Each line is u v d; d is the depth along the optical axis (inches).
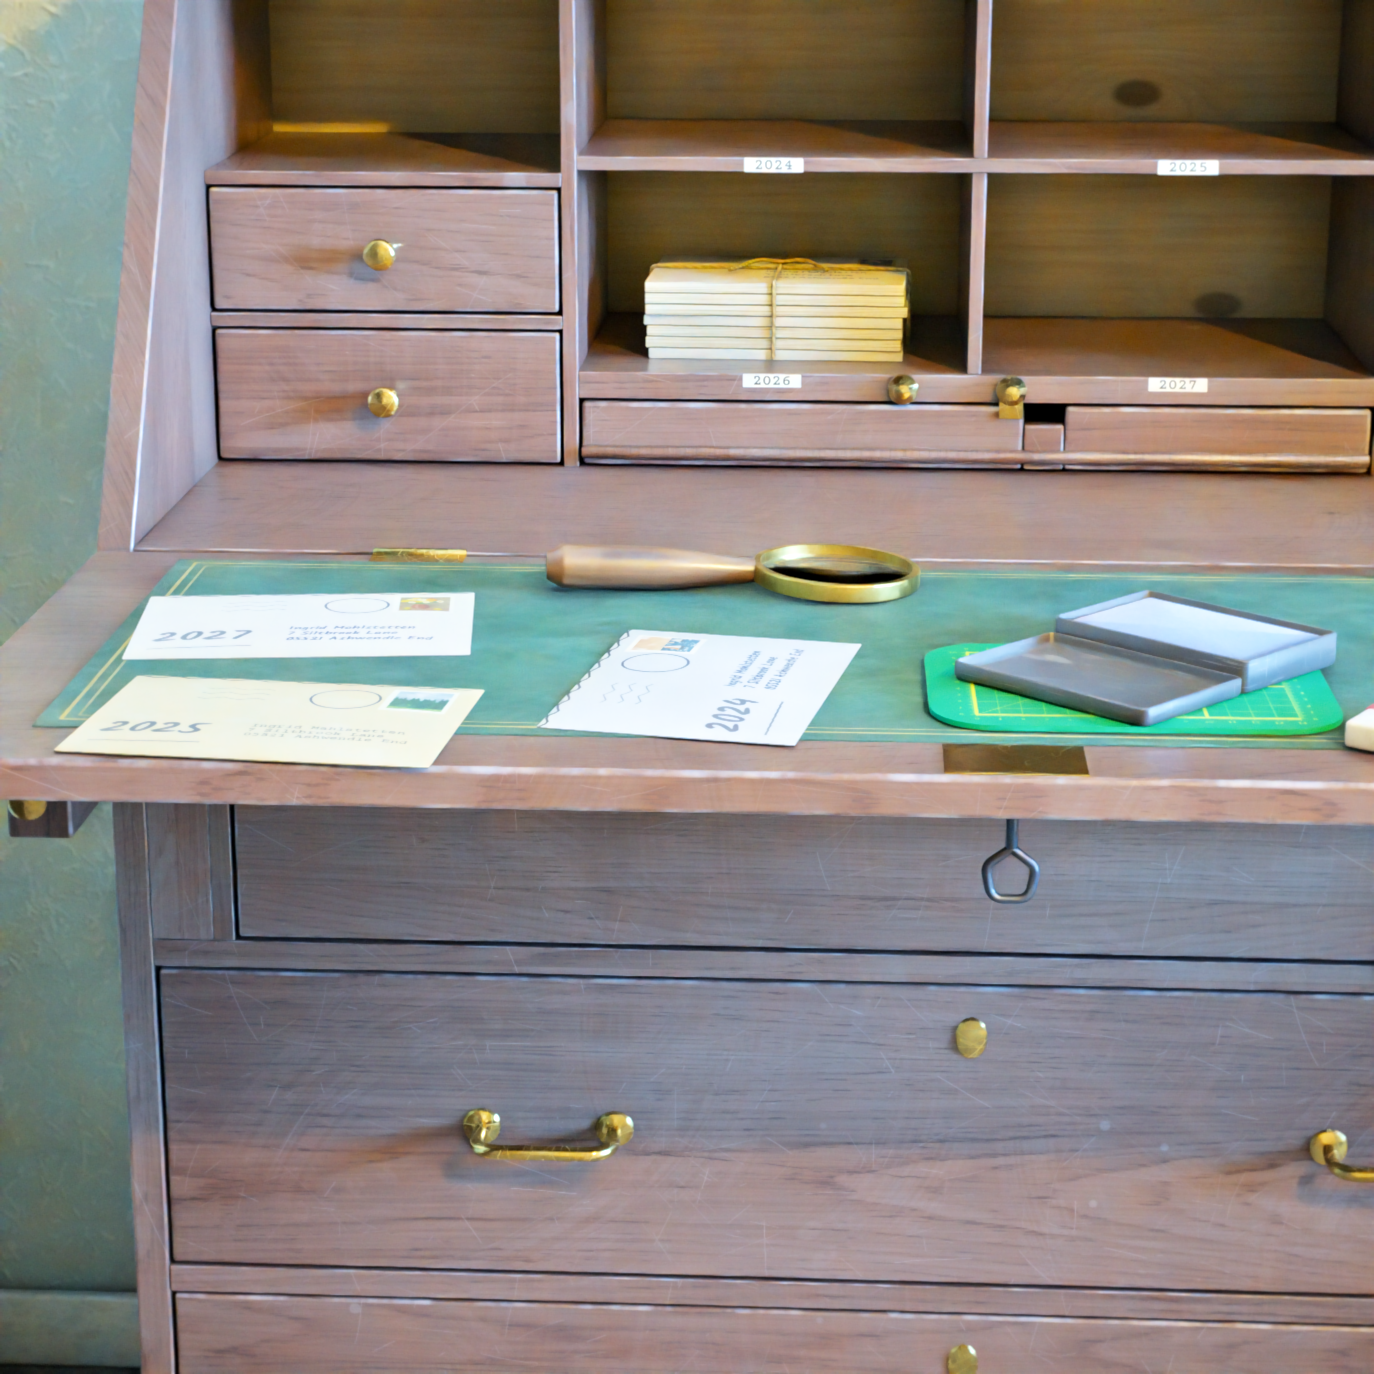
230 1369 69.46
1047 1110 66.51
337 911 66.20
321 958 66.53
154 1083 67.59
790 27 77.30
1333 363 72.26
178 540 64.81
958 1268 67.69
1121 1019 65.82
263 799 50.36
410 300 71.06
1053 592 60.62
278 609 59.08
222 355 71.69
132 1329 89.34
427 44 77.96
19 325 81.68
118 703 53.22
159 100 66.98
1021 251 78.53
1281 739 51.32
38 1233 89.18
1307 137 73.62
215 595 60.41
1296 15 76.50
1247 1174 66.65
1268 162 69.02
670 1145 67.27
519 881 65.76
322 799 50.30
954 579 61.62
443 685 54.39
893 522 66.43
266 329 71.54
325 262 70.93
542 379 71.39
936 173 78.11
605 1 77.19
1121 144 72.21
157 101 66.98
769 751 50.81
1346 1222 66.82
